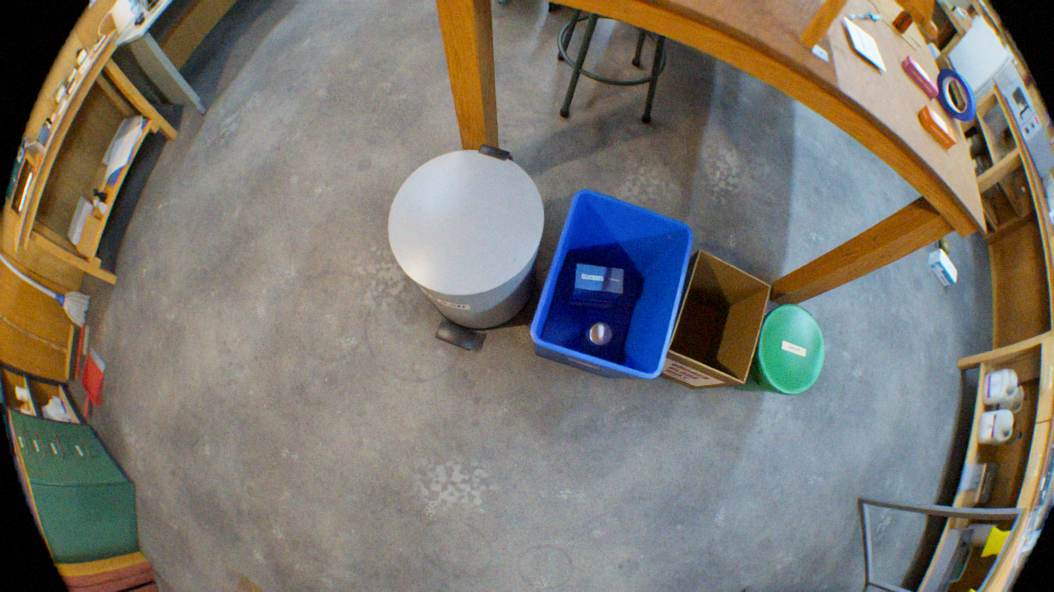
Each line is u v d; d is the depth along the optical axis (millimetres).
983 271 1416
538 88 1388
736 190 1352
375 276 1245
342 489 1126
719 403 1220
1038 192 539
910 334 1298
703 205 1333
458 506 1138
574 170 1332
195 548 1018
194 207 1264
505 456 1171
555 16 1469
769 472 1185
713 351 1178
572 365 1168
